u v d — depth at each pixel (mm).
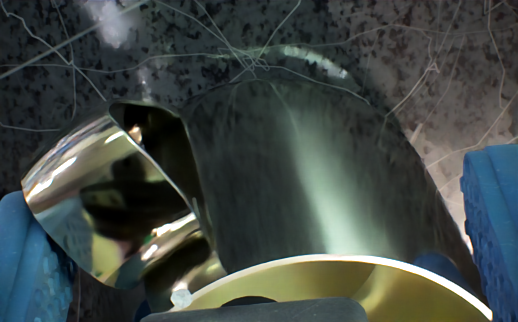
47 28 258
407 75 270
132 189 179
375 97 271
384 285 286
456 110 274
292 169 207
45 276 181
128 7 258
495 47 269
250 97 243
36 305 173
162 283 188
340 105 245
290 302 122
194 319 121
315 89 250
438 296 264
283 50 265
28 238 184
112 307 202
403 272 283
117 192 179
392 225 192
